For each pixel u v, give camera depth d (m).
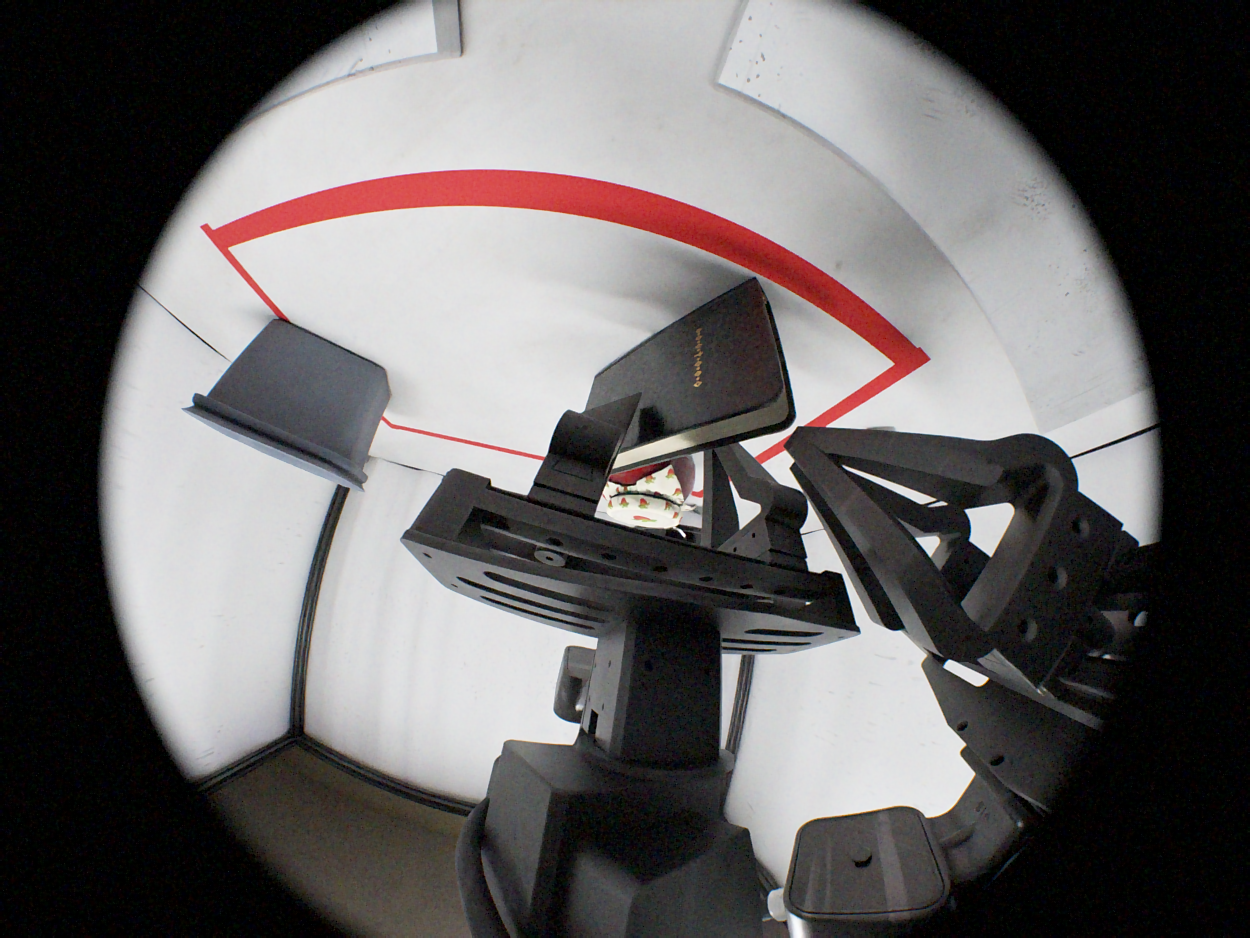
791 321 0.133
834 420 0.206
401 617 0.512
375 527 0.562
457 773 0.411
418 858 0.436
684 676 0.054
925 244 0.061
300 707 0.313
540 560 0.077
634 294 0.141
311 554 0.445
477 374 0.232
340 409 0.184
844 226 0.073
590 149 0.066
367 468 0.597
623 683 0.050
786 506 0.084
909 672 0.262
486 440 0.383
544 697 0.547
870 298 0.100
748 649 0.090
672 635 0.060
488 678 0.529
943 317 0.086
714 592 0.091
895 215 0.057
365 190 0.064
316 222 0.068
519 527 0.063
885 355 0.128
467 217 0.094
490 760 0.448
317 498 0.458
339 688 0.390
